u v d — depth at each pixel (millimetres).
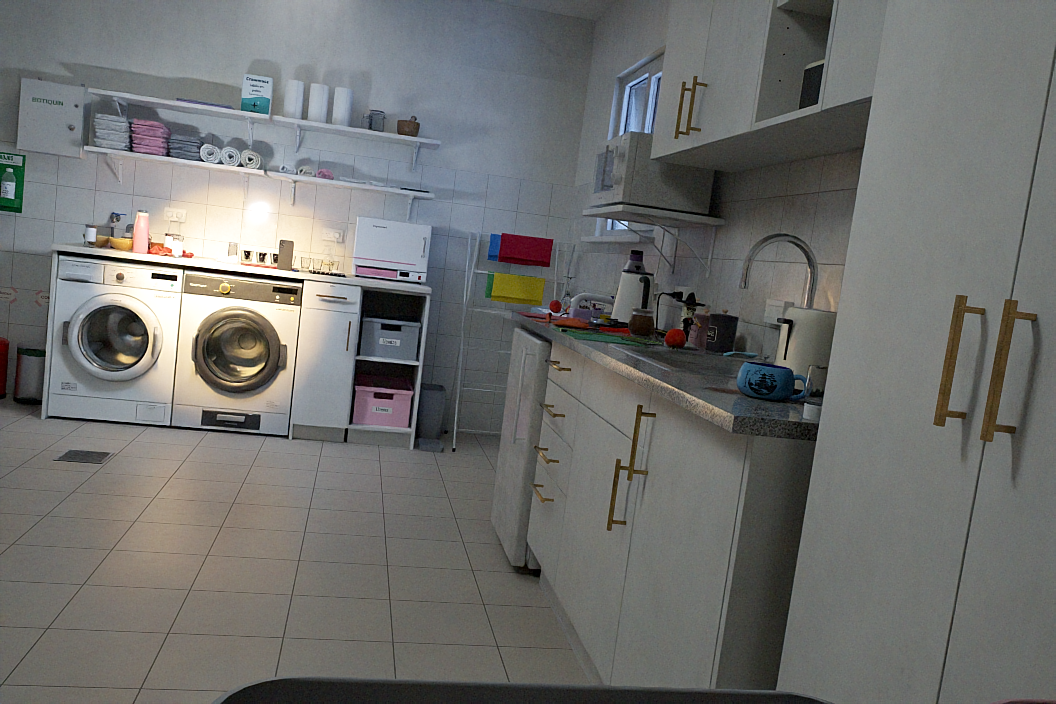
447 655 2436
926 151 1200
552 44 5297
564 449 2658
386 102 5165
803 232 2534
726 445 1540
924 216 1190
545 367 3021
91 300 4448
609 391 2263
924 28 1234
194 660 2231
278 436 4774
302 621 2534
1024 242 1005
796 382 1800
